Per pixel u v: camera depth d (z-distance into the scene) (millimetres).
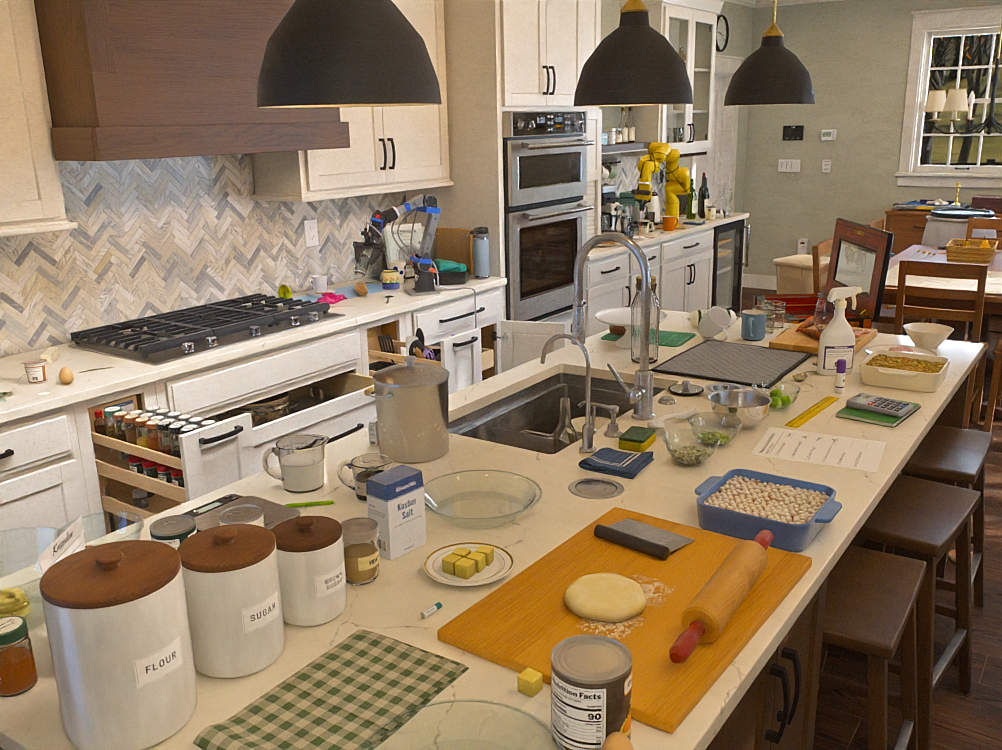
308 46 1222
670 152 6133
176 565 1187
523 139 4622
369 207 4637
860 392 2615
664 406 2526
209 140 3121
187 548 1321
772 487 1854
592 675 1123
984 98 7693
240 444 2734
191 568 1278
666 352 3098
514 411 2778
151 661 1153
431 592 1559
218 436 2621
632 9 1991
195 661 1330
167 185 3661
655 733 1192
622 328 3321
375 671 1329
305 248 4318
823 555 1661
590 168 5622
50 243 3298
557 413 2998
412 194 4828
